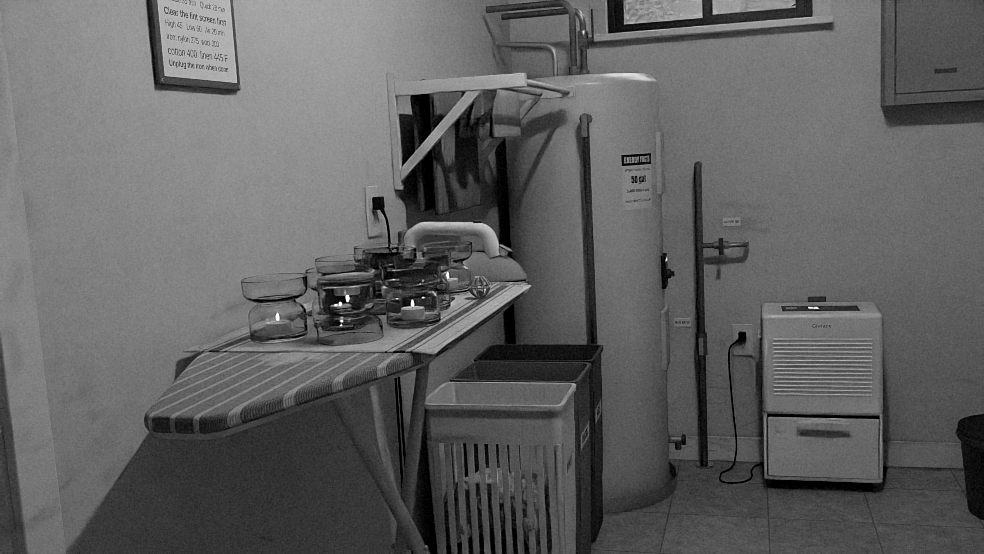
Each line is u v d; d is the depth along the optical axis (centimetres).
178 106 147.1
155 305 140.7
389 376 133.2
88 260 126.7
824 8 321.5
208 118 155.2
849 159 328.0
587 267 300.5
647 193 305.0
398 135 233.0
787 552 273.6
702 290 339.1
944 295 326.6
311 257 190.6
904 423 336.0
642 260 305.7
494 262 211.5
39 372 115.8
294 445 182.4
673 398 355.6
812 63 326.5
